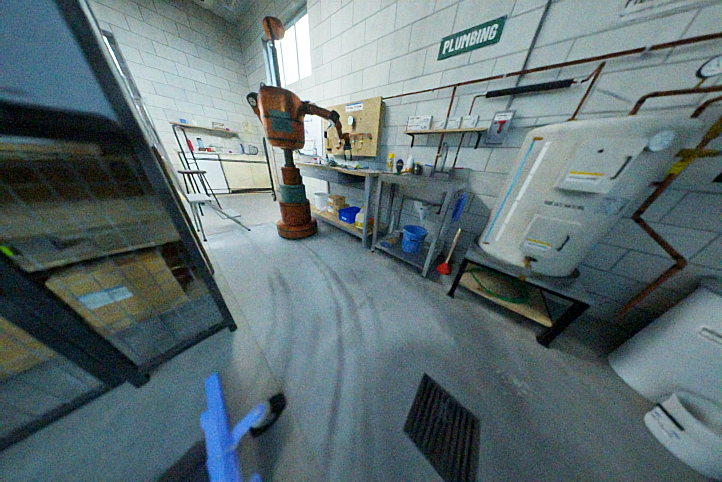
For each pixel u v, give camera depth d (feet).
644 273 3.383
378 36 5.317
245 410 2.107
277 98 4.465
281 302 3.681
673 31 2.541
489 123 4.225
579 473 1.873
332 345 2.927
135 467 1.676
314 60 7.351
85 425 1.892
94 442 1.792
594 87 3.118
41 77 1.182
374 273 4.917
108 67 1.343
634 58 2.794
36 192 2.293
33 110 1.198
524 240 2.882
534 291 4.079
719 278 2.892
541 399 2.467
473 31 3.903
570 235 2.507
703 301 2.221
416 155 5.682
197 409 2.080
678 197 2.910
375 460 1.838
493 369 2.789
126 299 2.580
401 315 3.630
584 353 3.181
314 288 4.155
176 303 2.955
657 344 2.514
